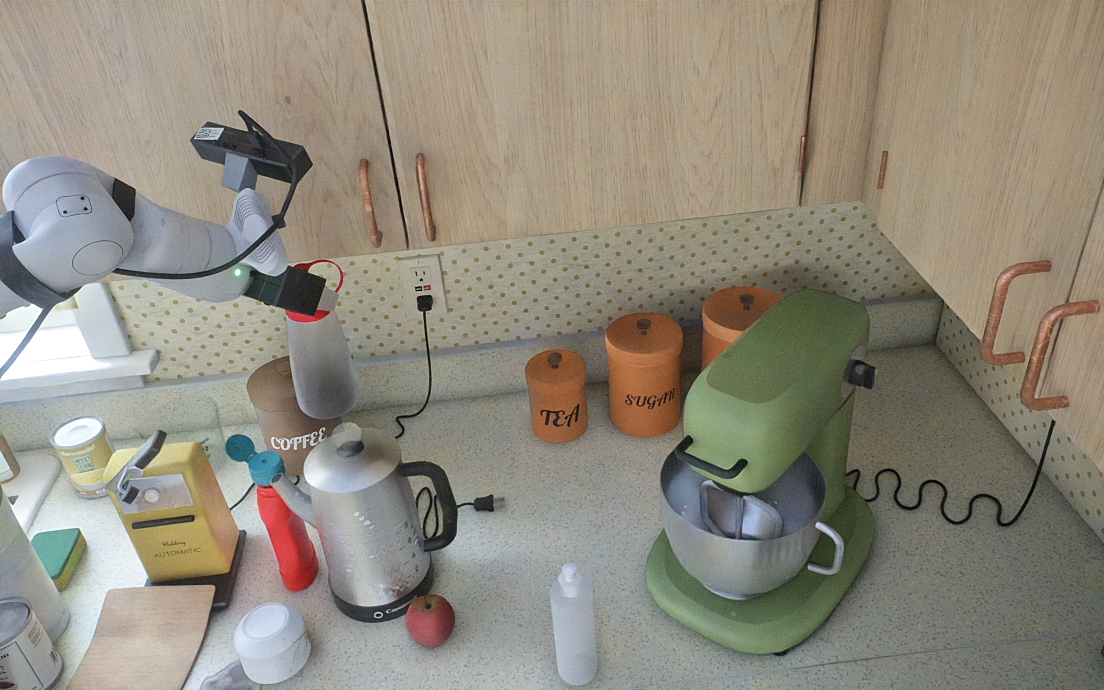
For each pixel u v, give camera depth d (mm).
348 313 1497
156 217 784
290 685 1129
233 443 1171
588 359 1575
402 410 1578
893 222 997
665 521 1105
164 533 1217
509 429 1514
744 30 974
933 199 902
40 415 1521
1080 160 675
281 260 847
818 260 1536
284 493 1135
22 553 1148
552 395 1420
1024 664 1086
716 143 1042
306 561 1243
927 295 1586
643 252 1491
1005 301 794
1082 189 676
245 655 1107
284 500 1142
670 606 1155
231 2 905
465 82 973
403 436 1518
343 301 1483
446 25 938
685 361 1600
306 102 967
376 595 1175
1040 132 719
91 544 1359
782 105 1025
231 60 936
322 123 981
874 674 1086
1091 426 698
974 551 1232
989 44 776
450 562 1278
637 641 1146
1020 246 763
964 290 862
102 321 1439
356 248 1068
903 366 1586
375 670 1138
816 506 1134
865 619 1152
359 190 1028
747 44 982
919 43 896
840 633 1137
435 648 1159
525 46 958
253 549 1326
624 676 1105
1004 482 1336
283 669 1124
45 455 1524
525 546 1293
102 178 757
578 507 1351
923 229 930
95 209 701
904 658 1102
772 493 1207
